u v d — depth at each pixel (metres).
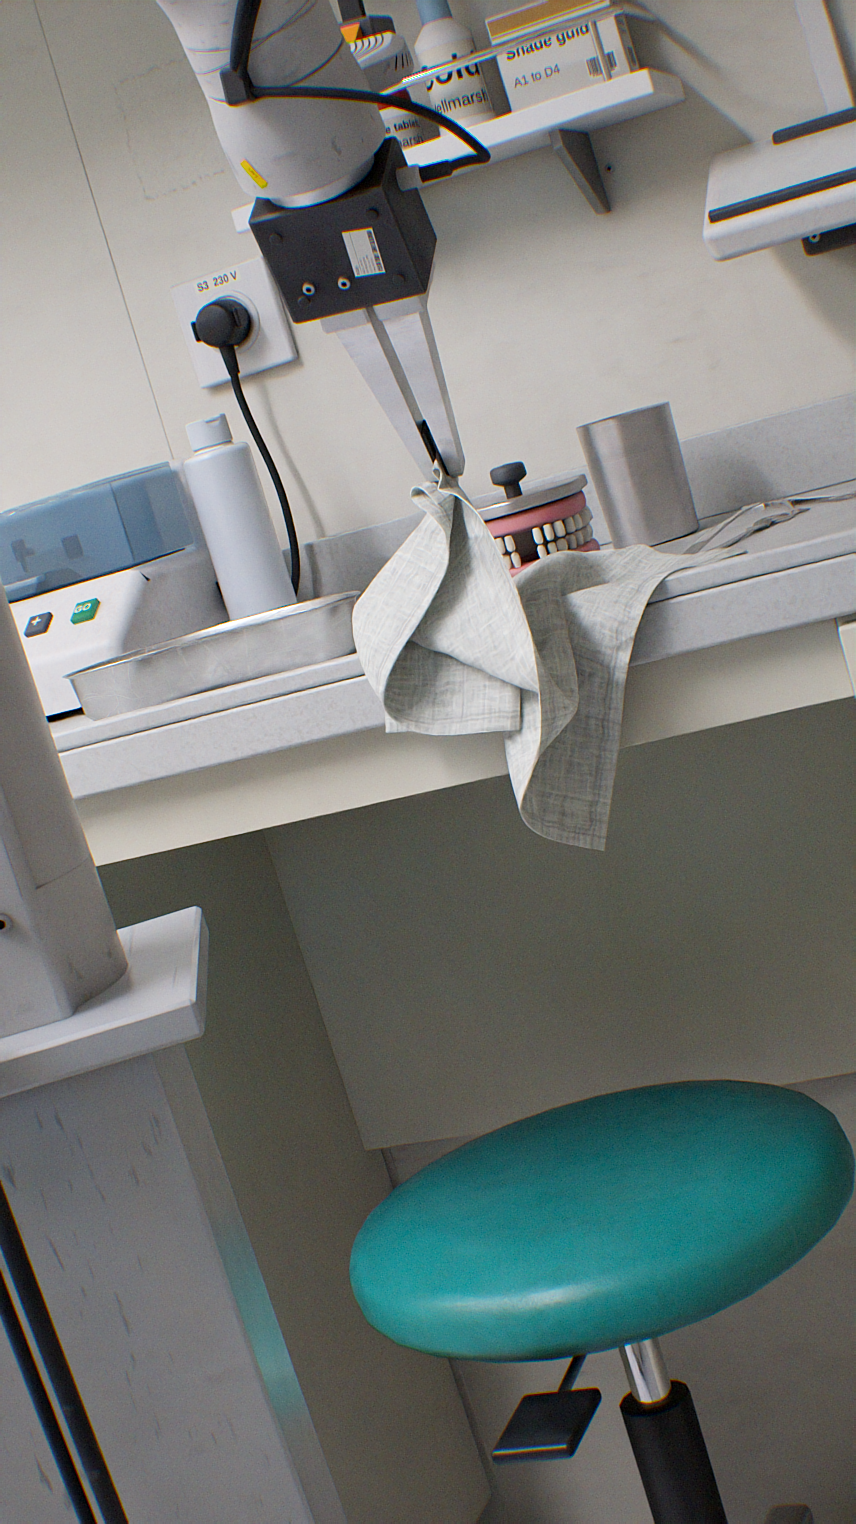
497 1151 1.449
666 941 1.587
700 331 1.498
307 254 1.000
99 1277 0.638
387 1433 1.651
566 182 1.502
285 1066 1.629
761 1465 1.721
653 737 1.128
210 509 1.470
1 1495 0.645
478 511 1.263
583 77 1.429
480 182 1.523
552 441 1.556
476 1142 1.479
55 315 1.664
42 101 1.620
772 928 1.556
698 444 1.499
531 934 1.622
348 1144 1.698
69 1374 0.585
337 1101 1.697
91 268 1.643
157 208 1.611
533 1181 1.378
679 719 1.121
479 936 1.637
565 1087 1.646
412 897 1.648
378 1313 1.314
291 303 1.021
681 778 1.550
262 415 1.627
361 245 0.992
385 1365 1.674
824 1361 1.677
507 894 1.620
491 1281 1.256
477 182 1.523
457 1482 1.747
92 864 0.667
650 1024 1.609
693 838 1.558
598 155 1.489
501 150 1.449
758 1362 1.697
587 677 1.106
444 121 0.937
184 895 1.542
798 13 1.402
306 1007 1.682
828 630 1.082
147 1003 0.618
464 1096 1.678
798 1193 1.270
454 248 1.542
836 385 1.476
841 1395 1.680
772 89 1.436
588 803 1.128
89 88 1.604
